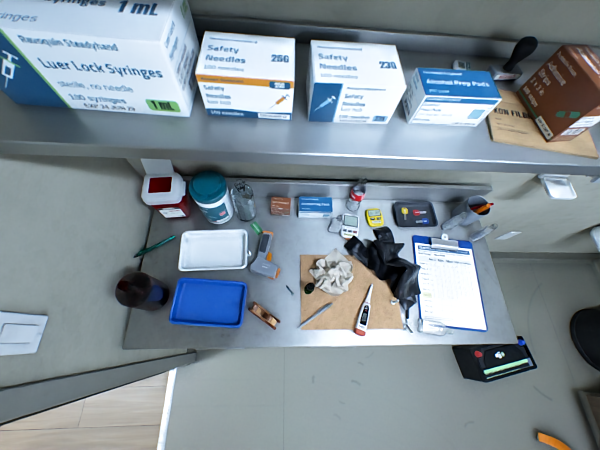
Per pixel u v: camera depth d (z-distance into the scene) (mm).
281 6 444
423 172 902
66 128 372
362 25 472
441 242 951
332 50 377
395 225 982
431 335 835
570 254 1853
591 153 427
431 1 439
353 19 463
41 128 369
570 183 903
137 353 900
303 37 479
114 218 759
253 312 746
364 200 1015
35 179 510
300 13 454
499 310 884
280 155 389
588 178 948
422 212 1006
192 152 380
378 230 946
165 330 782
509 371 1463
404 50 503
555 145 428
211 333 788
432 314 858
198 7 444
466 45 495
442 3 442
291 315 826
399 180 947
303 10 449
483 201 951
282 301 841
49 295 547
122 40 295
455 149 413
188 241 891
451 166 419
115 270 769
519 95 465
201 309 809
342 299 854
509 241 1586
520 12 456
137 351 900
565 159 422
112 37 294
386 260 879
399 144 408
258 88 357
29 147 367
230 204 884
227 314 809
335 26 467
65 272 587
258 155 388
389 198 1009
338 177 925
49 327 548
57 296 567
